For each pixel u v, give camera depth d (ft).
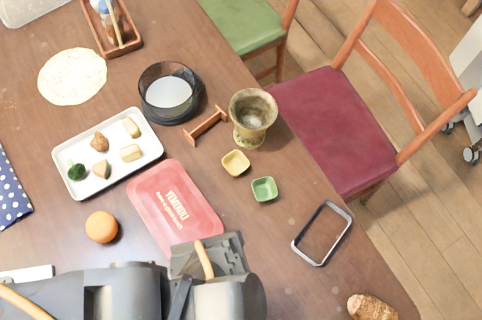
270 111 2.694
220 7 4.600
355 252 2.668
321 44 6.492
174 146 2.879
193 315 1.185
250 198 2.767
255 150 2.912
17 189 2.615
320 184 2.844
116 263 1.164
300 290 2.546
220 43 3.272
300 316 2.482
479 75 4.767
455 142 5.953
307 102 4.166
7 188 2.592
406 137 5.916
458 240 5.333
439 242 5.304
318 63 6.331
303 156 2.921
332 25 6.679
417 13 6.981
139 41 3.123
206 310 1.177
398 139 5.892
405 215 5.426
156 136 2.900
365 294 2.434
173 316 1.158
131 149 2.720
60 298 1.053
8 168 2.670
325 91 4.240
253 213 2.727
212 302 1.178
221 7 4.601
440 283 5.080
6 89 2.971
